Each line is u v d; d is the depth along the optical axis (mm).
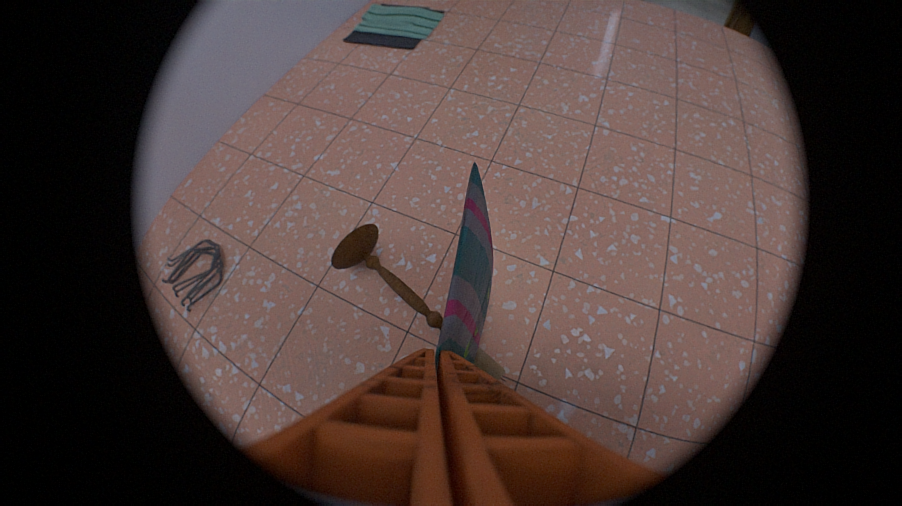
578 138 402
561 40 524
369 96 467
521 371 264
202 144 417
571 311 289
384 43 536
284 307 302
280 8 457
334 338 285
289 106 468
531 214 346
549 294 299
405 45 530
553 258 318
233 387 259
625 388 250
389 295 306
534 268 313
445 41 537
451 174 381
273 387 261
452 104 447
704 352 259
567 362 265
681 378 249
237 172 402
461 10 597
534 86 460
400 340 283
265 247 339
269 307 302
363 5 633
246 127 450
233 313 299
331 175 389
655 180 362
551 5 596
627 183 361
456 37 542
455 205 357
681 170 368
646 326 276
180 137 379
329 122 442
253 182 391
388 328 289
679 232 325
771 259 299
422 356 97
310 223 354
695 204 342
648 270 305
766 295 279
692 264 305
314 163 402
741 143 388
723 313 275
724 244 313
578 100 440
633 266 308
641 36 529
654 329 274
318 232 347
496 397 60
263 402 254
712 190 350
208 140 424
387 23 567
